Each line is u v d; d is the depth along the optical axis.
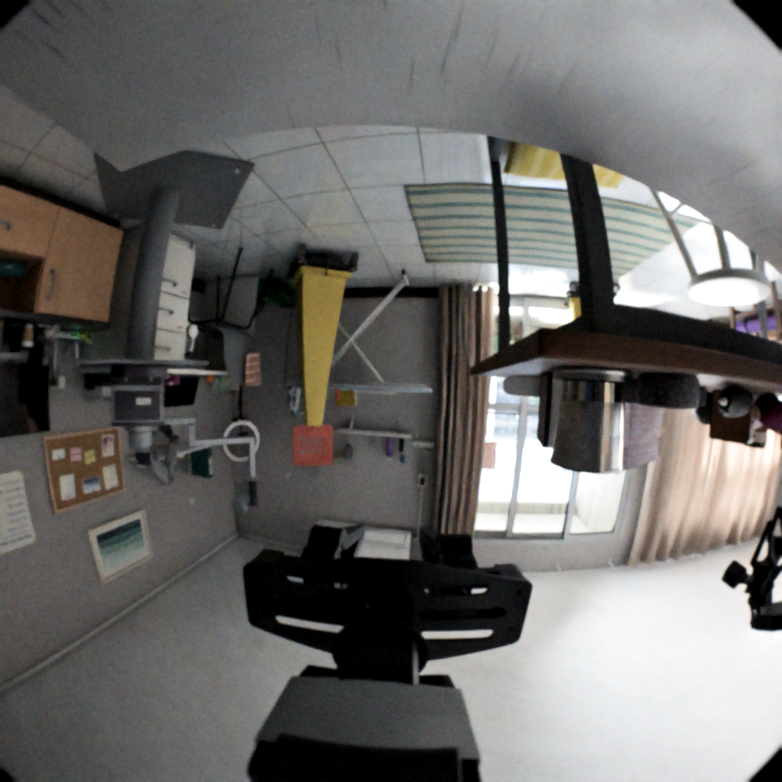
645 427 0.459
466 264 1.883
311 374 1.870
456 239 1.523
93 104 0.090
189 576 2.062
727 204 0.137
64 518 1.121
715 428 0.368
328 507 2.713
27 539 0.841
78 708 0.526
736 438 0.320
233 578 2.173
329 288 1.825
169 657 1.191
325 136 0.777
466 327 2.396
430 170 0.953
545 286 2.103
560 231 1.247
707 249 0.924
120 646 1.109
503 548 2.445
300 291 1.825
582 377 0.236
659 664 0.981
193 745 0.672
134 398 0.913
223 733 0.804
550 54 0.088
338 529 0.189
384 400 2.578
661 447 1.998
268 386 2.765
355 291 2.567
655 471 2.008
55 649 0.761
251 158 0.855
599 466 0.231
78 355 1.263
